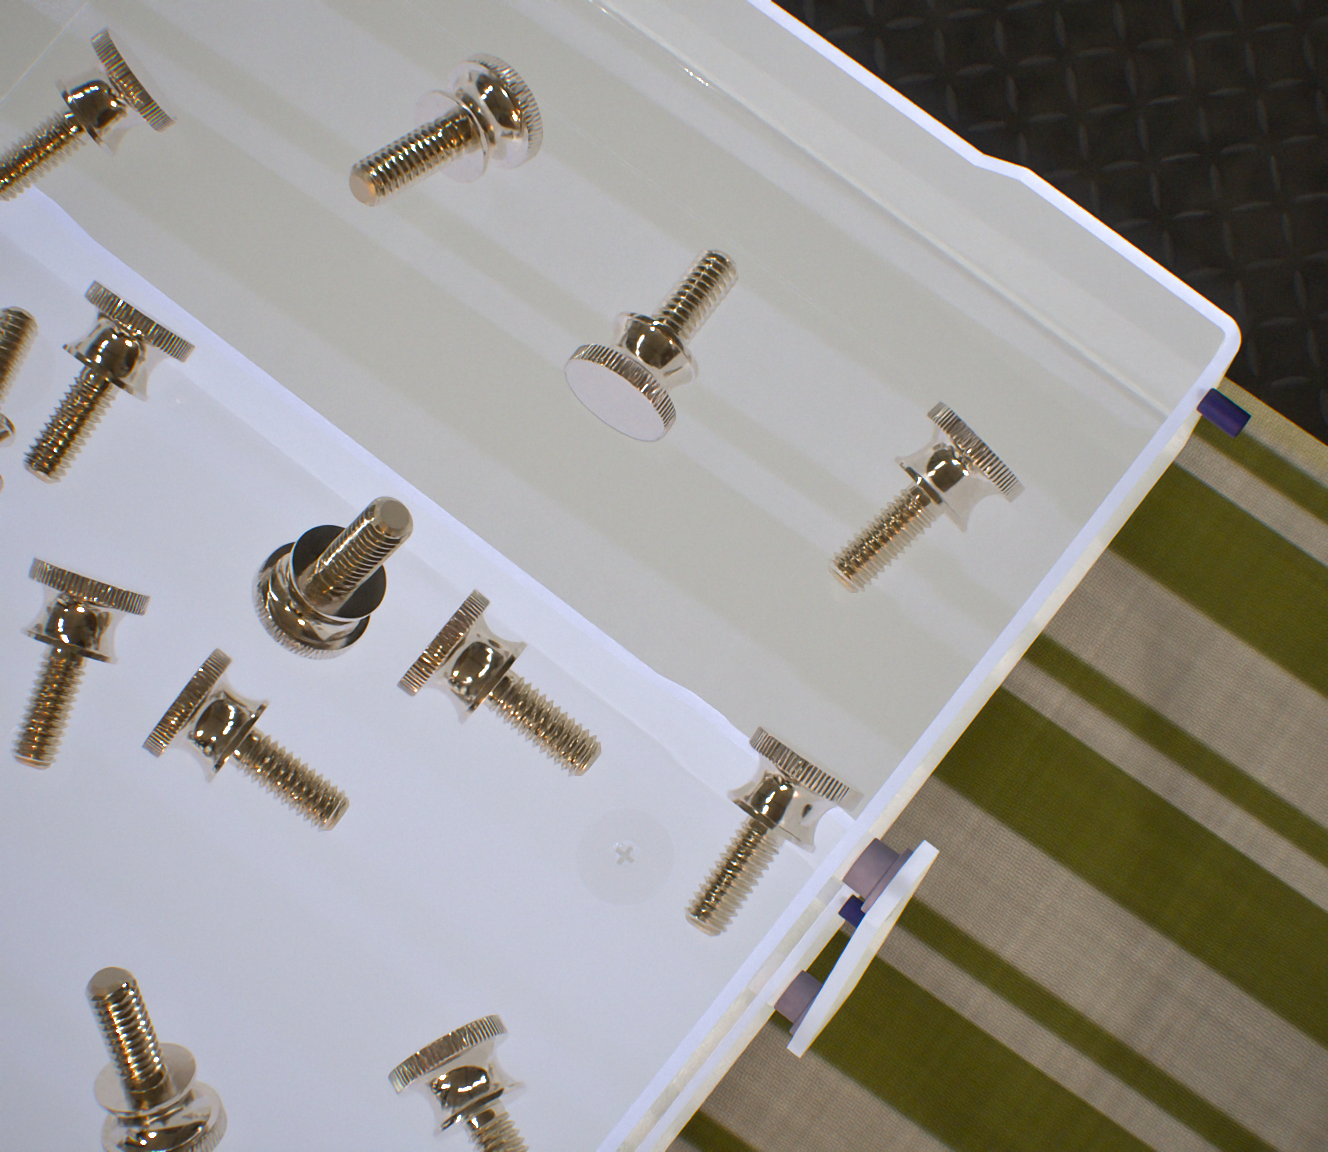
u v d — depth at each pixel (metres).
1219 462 0.645
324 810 0.529
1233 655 0.637
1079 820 0.630
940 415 0.533
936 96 1.559
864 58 1.563
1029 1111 0.619
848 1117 0.619
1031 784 0.632
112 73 0.543
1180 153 1.552
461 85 0.548
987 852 0.629
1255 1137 0.617
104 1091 0.512
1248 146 1.552
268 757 0.528
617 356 0.533
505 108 0.545
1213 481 0.644
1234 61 1.562
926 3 1.569
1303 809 0.630
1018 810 0.631
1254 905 0.627
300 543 0.528
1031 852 0.629
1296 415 1.526
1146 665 0.636
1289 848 0.629
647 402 0.534
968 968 0.624
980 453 0.529
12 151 0.551
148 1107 0.507
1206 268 1.540
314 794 0.529
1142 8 1.568
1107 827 0.630
